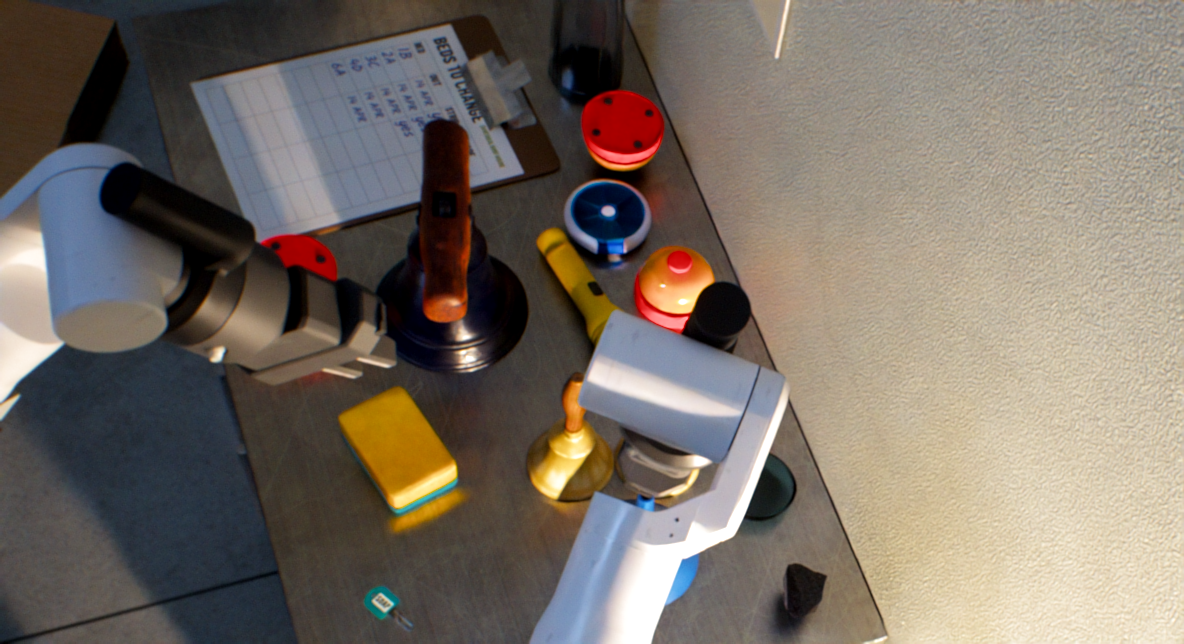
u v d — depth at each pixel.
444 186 1.422
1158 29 0.839
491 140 1.663
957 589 1.303
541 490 1.487
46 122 2.519
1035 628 1.179
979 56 1.032
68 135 2.532
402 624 1.405
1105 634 1.076
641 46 1.762
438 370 1.526
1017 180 1.027
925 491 1.314
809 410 1.541
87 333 0.976
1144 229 0.901
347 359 1.153
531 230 1.624
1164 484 0.953
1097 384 0.998
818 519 1.527
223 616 2.303
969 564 1.266
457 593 1.428
